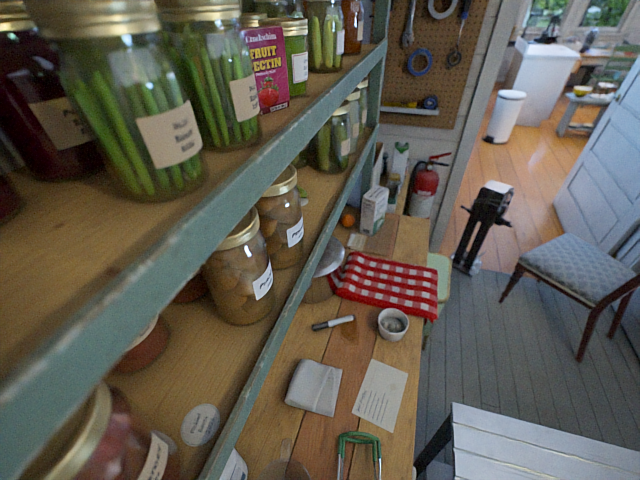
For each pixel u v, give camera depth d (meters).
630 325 1.780
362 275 1.030
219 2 0.249
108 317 0.154
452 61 1.414
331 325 0.879
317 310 0.933
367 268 1.056
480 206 1.919
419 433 1.435
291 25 0.408
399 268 1.054
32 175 0.293
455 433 0.774
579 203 2.426
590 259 1.631
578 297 1.552
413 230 1.227
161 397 0.370
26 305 0.172
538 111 4.290
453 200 1.872
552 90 4.088
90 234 0.220
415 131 1.692
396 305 0.930
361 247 1.147
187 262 0.205
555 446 0.749
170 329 0.444
